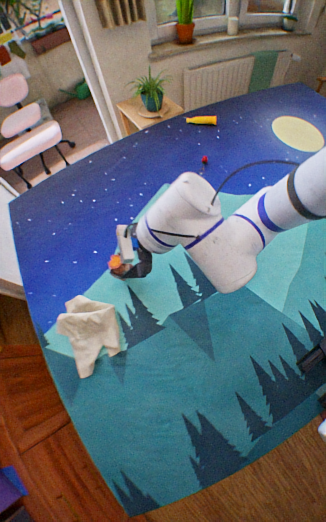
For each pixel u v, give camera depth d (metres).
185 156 0.804
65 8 0.617
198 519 0.810
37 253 0.702
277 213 0.317
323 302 0.569
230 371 0.529
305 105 0.912
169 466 0.447
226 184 0.740
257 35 1.052
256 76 1.318
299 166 0.264
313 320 0.554
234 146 0.809
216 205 0.366
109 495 0.739
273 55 1.188
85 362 0.556
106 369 0.554
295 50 1.317
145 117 1.048
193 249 0.377
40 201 0.788
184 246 0.392
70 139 1.965
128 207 0.735
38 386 0.901
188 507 0.848
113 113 1.213
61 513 0.475
